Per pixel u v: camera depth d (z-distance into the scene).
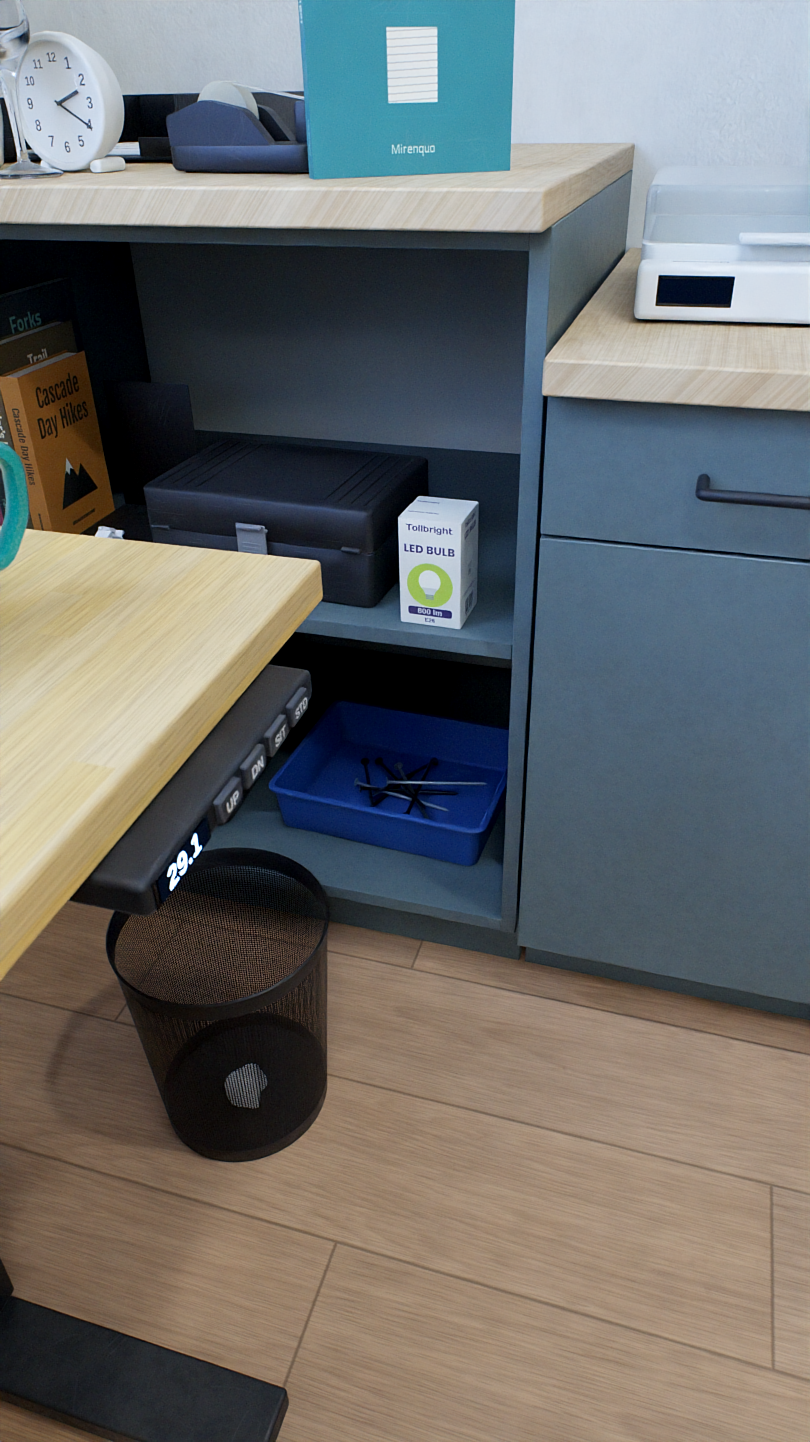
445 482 1.375
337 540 1.012
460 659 1.699
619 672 0.931
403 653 1.726
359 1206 0.999
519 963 1.271
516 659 0.980
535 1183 1.017
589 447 0.828
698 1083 1.115
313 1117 1.073
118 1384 0.835
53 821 0.358
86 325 1.409
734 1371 0.866
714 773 0.959
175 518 1.067
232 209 0.787
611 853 1.048
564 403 0.814
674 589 0.872
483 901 1.202
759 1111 1.083
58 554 0.565
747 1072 1.126
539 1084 1.117
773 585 0.844
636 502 0.841
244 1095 1.077
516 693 1.001
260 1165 1.039
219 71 1.328
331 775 1.422
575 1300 0.918
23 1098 1.114
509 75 0.825
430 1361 0.877
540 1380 0.862
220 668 0.452
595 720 0.967
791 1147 1.046
